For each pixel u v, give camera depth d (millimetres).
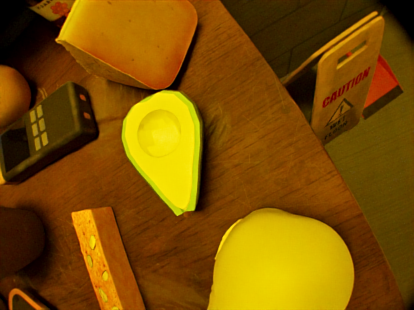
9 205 283
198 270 200
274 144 185
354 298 161
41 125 228
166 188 173
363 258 161
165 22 177
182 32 190
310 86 1006
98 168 237
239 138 194
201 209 201
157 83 190
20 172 245
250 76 193
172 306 206
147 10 163
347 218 166
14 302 253
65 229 248
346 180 946
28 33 293
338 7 674
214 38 205
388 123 900
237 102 196
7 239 199
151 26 170
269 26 636
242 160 192
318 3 616
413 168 861
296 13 625
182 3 181
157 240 213
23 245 218
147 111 181
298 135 180
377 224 899
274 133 186
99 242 195
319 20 711
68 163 250
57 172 255
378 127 913
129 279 209
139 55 172
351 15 758
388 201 889
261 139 189
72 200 246
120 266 205
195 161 168
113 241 211
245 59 195
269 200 185
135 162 183
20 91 245
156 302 211
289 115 183
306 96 1010
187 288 202
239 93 196
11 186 282
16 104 244
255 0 510
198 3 211
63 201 250
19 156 238
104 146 236
